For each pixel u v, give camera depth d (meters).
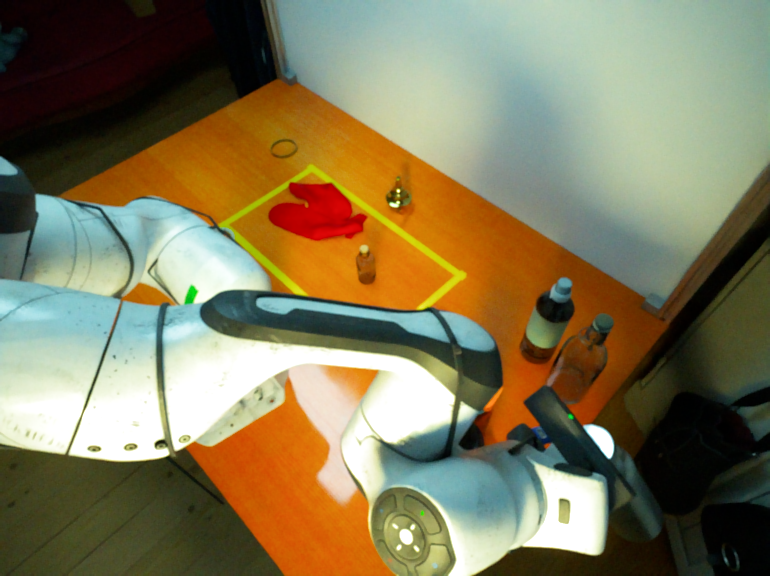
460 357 0.407
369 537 0.802
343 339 0.379
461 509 0.373
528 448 0.491
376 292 1.072
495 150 1.099
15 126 2.158
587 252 1.085
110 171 1.311
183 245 0.648
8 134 2.165
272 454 0.881
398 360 0.402
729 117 0.732
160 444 0.348
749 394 1.018
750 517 0.952
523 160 1.058
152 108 2.726
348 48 1.251
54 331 0.318
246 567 1.462
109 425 0.329
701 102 0.747
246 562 1.470
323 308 0.399
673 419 1.176
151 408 0.336
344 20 1.200
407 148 1.322
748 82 0.691
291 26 1.369
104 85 2.262
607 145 0.897
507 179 1.126
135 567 1.472
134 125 2.646
